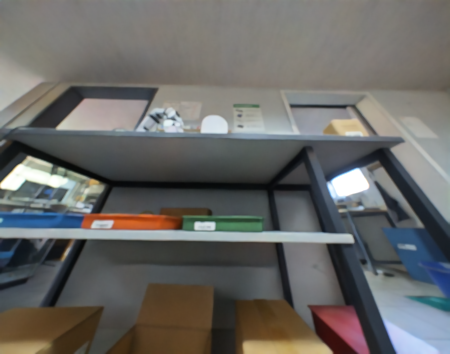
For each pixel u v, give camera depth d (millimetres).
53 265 1655
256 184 784
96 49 1143
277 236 285
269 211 747
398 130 1100
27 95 1281
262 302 417
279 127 1102
